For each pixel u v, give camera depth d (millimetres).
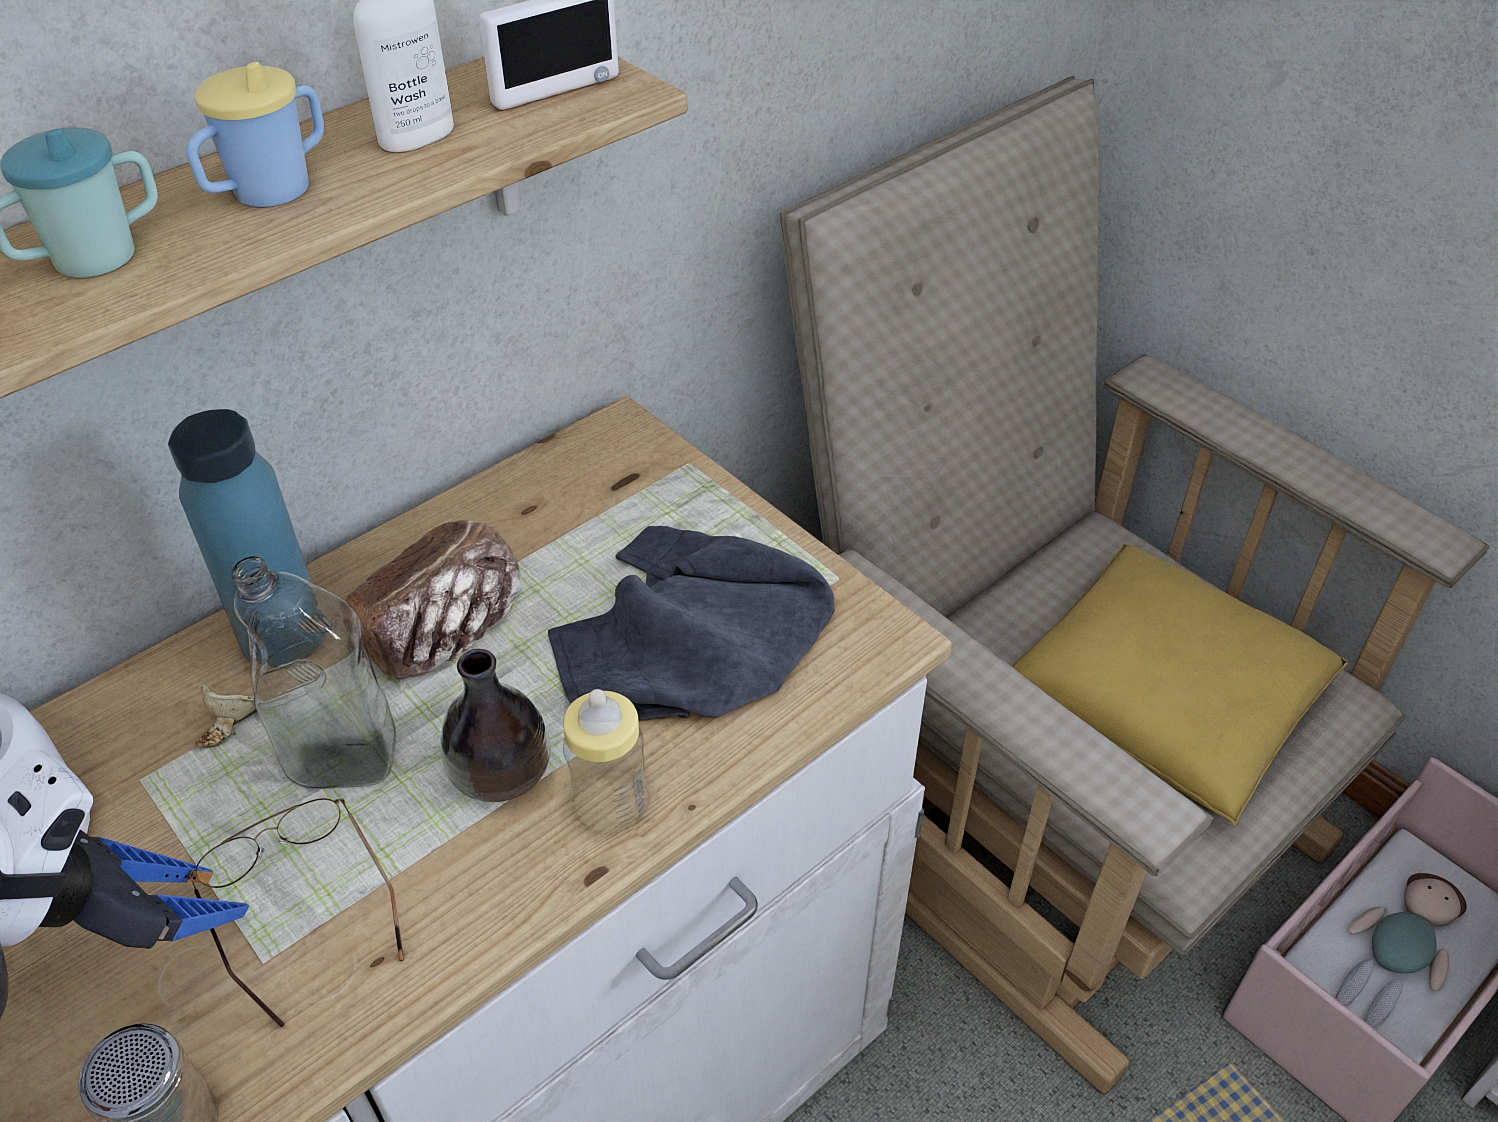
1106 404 2206
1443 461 1778
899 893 1572
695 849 1162
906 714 1308
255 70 962
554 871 1112
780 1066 1636
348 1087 983
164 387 1180
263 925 1075
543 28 1107
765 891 1309
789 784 1213
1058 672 1702
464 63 1205
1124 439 2039
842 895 1459
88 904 926
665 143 1429
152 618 1306
